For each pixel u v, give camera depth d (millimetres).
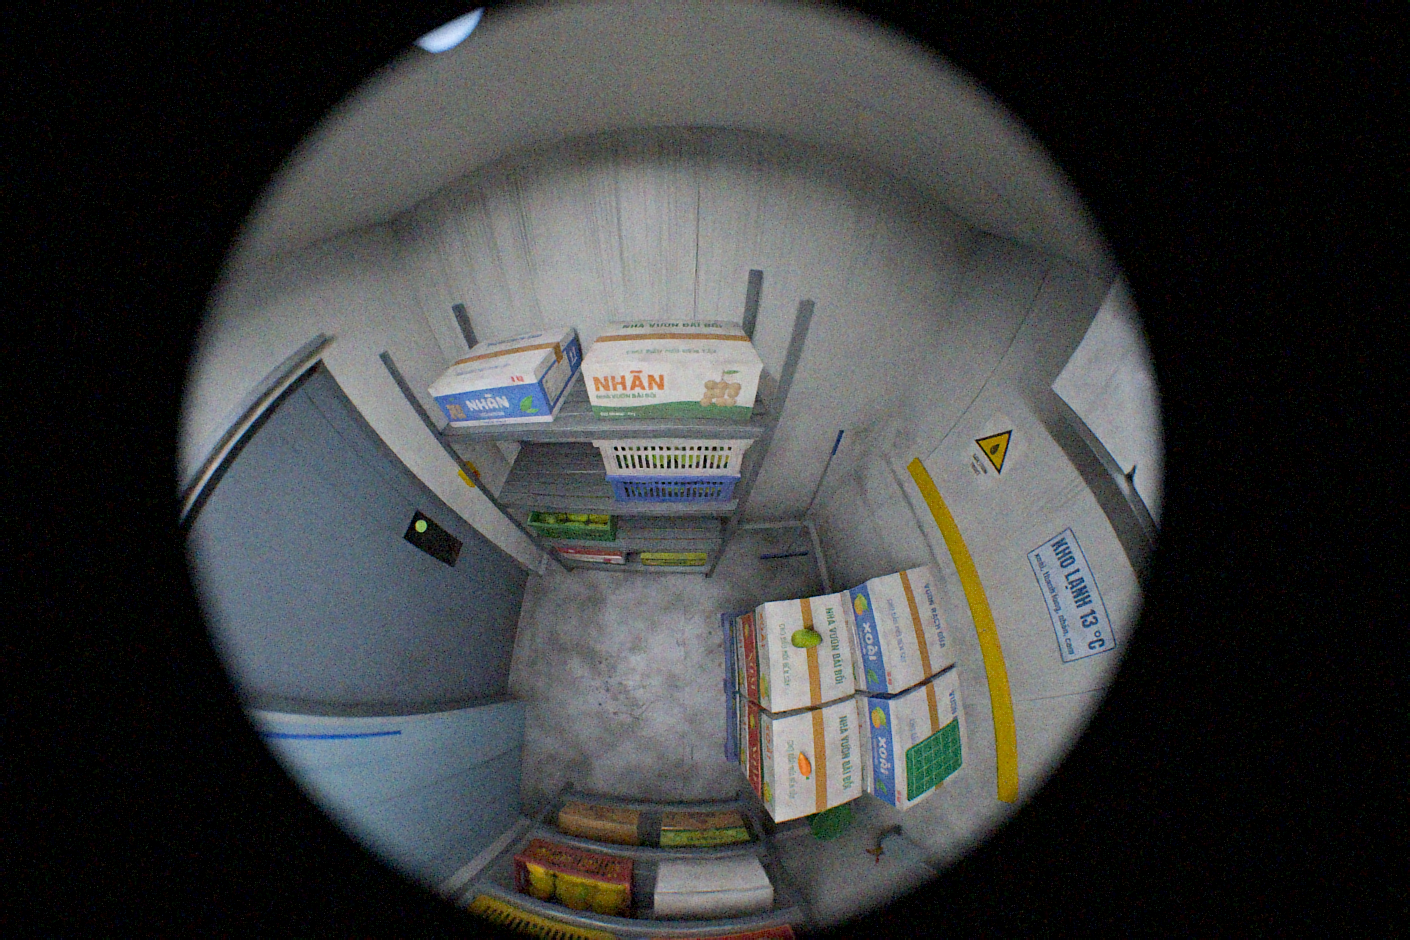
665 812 652
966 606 535
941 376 735
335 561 397
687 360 569
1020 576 335
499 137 228
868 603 728
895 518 1070
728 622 1511
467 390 605
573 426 695
